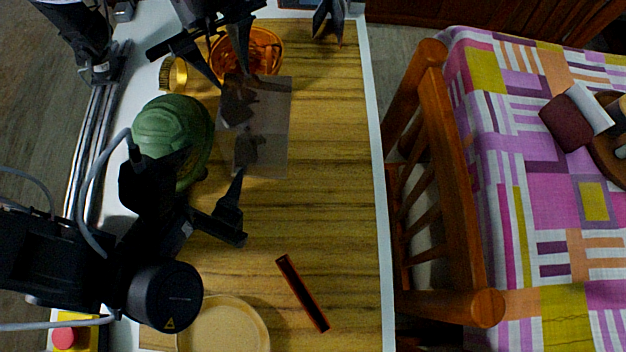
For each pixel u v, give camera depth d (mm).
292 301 502
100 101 616
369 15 1842
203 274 511
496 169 741
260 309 495
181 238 326
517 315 620
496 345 619
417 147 680
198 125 510
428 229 958
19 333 1208
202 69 397
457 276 469
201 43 676
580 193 735
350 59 670
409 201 809
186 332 467
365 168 585
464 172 477
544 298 638
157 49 371
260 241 534
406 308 660
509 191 728
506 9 979
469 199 462
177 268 251
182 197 346
